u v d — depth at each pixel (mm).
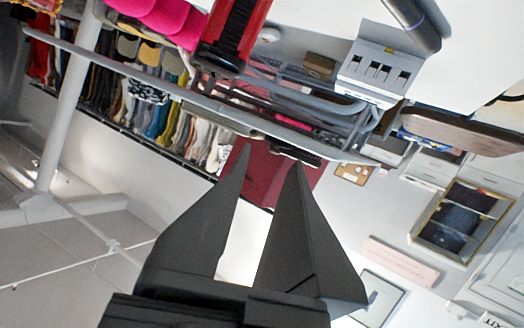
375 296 3946
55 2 1321
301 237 113
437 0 177
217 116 581
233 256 4929
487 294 3418
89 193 6120
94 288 3718
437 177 3220
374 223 3946
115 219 5516
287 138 475
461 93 324
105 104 5652
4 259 3620
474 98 324
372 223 3957
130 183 5979
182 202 5390
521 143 736
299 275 104
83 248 4377
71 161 6825
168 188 5533
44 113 7268
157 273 75
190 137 4734
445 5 179
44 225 4551
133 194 5946
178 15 1512
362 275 4014
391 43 264
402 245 3802
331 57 379
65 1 3928
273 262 130
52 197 4575
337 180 4150
